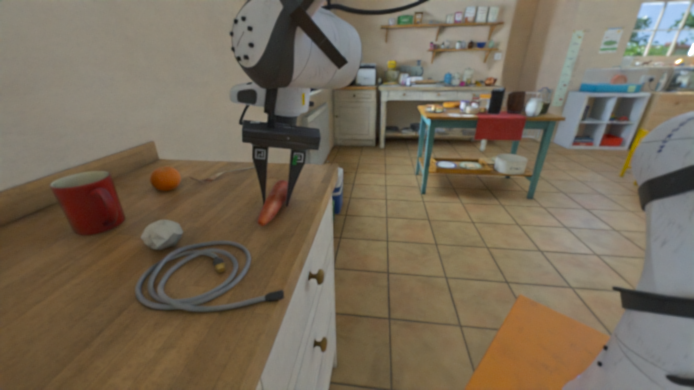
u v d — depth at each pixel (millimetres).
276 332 358
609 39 3888
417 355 1245
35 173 599
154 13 887
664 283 269
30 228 531
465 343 1299
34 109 592
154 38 891
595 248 1946
